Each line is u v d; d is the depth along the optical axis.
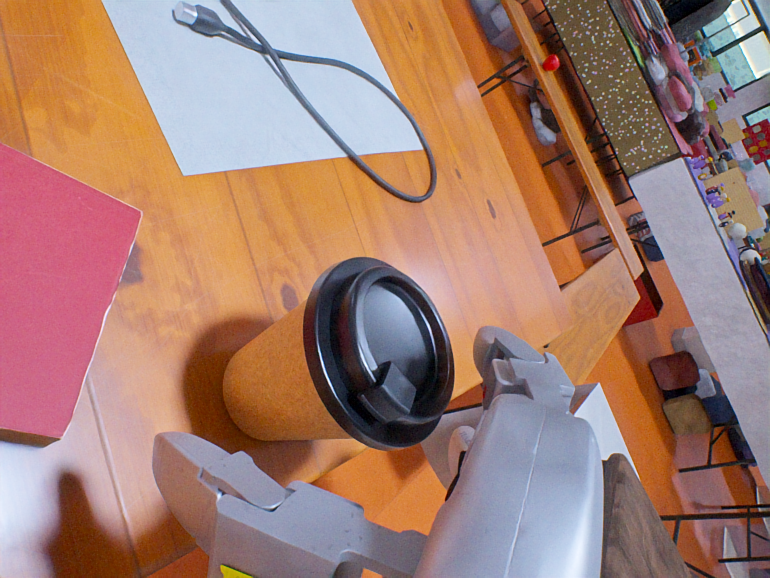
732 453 4.708
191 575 0.925
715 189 2.977
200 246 0.290
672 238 2.986
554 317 0.641
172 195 0.288
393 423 0.205
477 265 0.535
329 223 0.382
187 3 0.334
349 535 0.128
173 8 0.340
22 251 0.197
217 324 0.280
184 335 0.263
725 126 10.944
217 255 0.297
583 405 0.603
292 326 0.224
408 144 0.515
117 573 0.204
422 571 0.109
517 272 0.605
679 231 2.959
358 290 0.208
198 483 0.143
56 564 0.190
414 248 0.456
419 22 0.661
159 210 0.279
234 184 0.326
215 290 0.287
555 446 0.133
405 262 0.438
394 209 0.455
